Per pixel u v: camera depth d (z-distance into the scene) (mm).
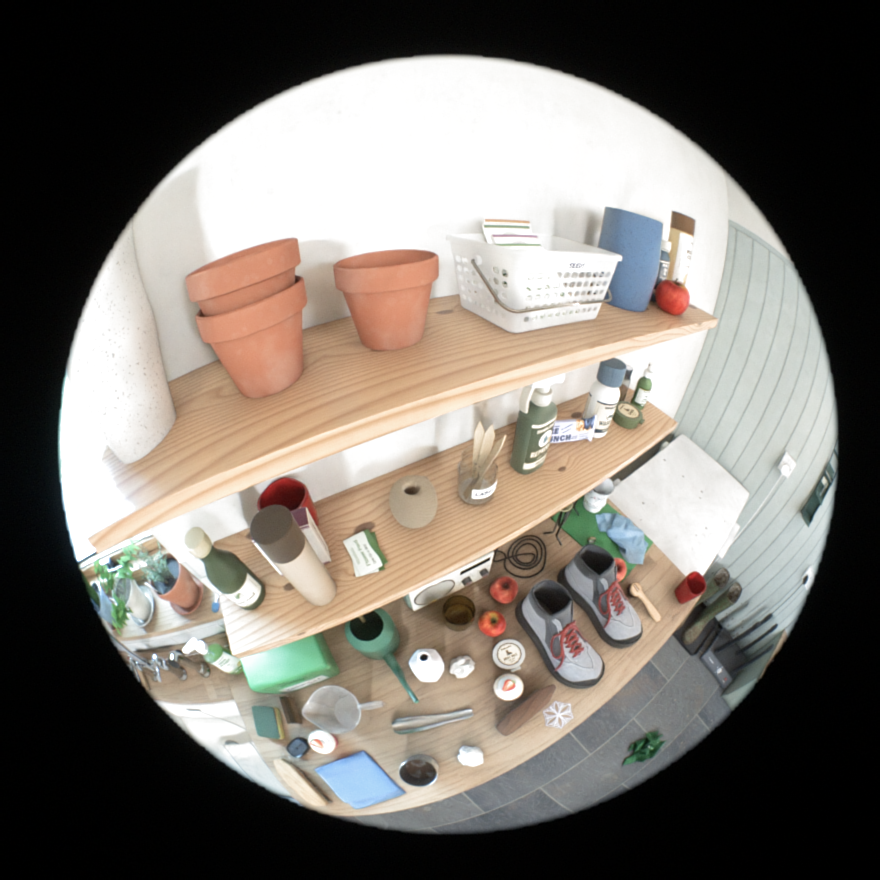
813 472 689
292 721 476
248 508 473
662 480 1154
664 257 442
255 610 385
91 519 138
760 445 998
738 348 978
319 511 528
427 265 254
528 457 559
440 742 516
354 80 162
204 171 166
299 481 465
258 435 216
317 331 353
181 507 180
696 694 1012
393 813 684
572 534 937
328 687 604
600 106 280
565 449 640
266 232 267
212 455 200
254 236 262
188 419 234
